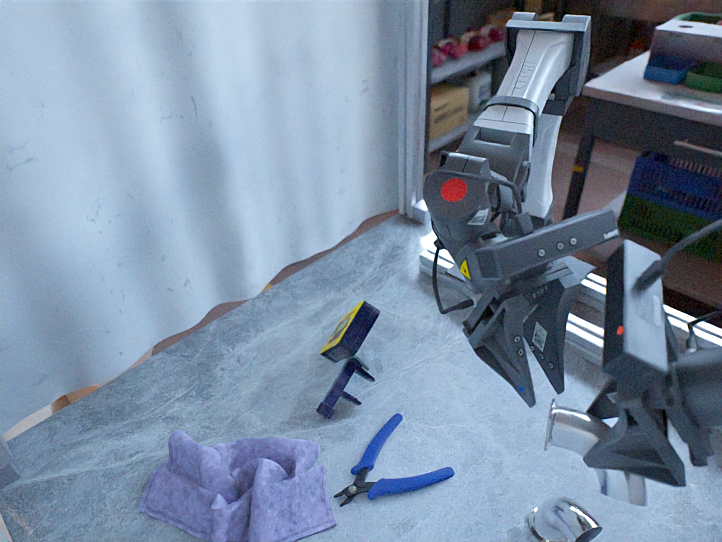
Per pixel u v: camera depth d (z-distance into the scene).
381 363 0.871
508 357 0.511
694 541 0.623
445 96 3.119
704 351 0.394
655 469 0.425
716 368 0.375
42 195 0.684
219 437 0.772
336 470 0.720
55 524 0.679
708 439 0.401
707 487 0.674
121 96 0.712
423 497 0.683
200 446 0.686
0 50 0.594
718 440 0.727
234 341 0.929
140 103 0.737
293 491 0.662
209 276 0.969
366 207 1.215
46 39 0.631
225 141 0.839
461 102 3.214
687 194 1.939
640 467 0.435
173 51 0.740
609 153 3.255
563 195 2.880
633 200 2.090
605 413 0.491
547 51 0.612
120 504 0.696
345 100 1.005
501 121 0.569
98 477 0.730
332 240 1.138
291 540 0.643
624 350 0.329
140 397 0.839
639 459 0.417
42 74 0.639
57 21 0.631
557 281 0.478
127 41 0.694
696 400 0.379
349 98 1.013
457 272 0.979
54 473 0.738
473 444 0.741
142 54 0.719
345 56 0.960
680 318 0.864
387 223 1.212
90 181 0.735
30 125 0.644
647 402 0.377
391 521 0.660
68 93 0.671
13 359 0.766
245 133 0.876
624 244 0.410
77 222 0.735
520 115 0.567
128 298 0.852
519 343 0.485
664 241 2.078
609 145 3.343
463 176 0.464
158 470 0.698
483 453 0.729
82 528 0.673
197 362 0.894
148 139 0.765
